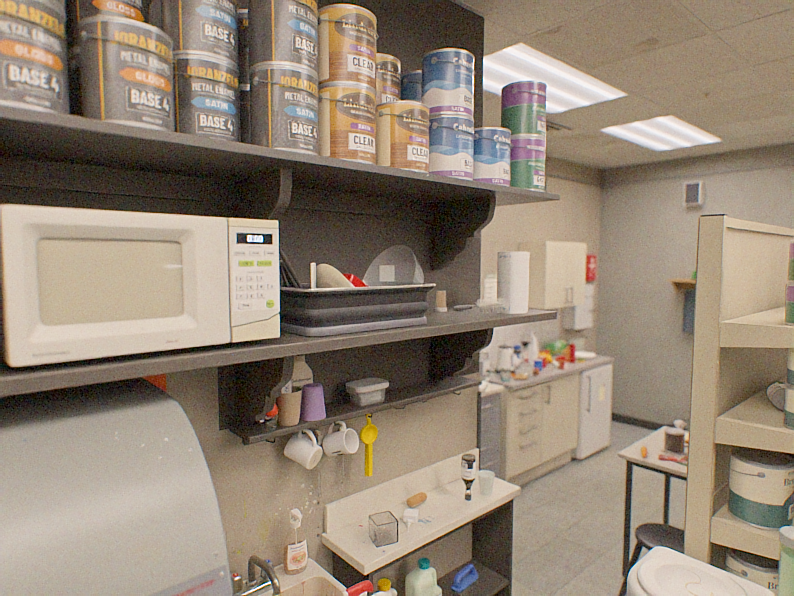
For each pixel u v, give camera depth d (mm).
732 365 1722
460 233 1924
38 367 927
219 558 908
